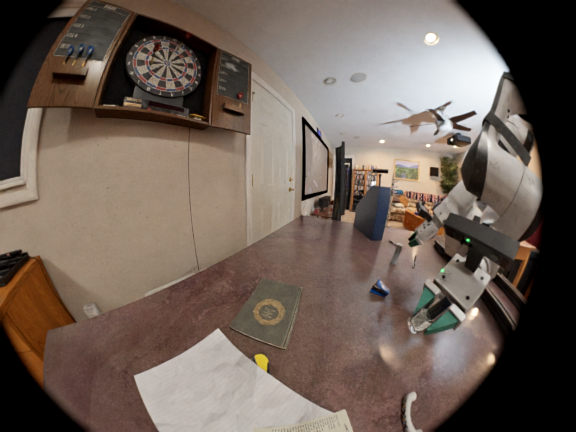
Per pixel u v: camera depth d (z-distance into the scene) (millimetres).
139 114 407
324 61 956
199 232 832
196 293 334
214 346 187
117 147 404
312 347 183
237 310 290
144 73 363
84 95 170
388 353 113
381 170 751
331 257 524
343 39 595
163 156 597
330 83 1321
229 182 989
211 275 425
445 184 2094
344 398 67
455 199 172
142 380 74
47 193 158
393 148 3306
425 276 265
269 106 1265
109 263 406
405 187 3254
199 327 228
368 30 391
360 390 70
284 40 756
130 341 138
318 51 831
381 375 78
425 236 273
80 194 296
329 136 3518
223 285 381
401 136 2285
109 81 262
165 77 453
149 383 75
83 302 252
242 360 158
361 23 354
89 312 248
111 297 385
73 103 143
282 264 500
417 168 2842
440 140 1529
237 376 127
